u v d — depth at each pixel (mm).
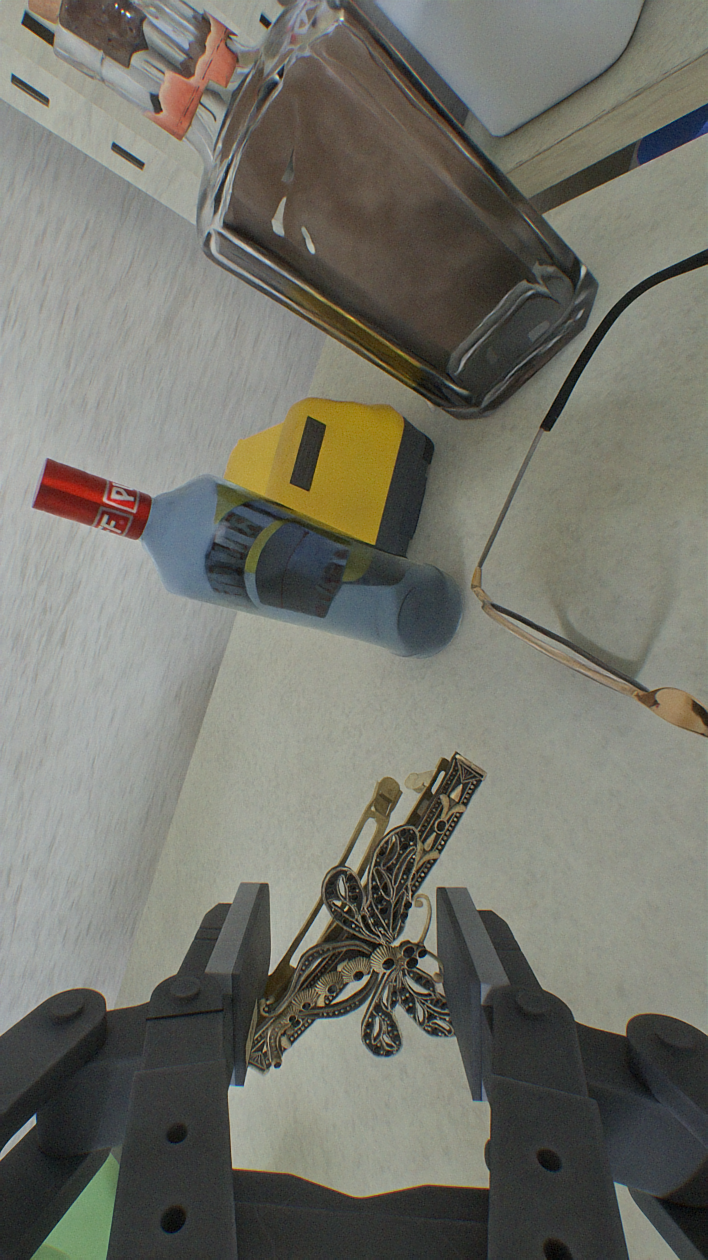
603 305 185
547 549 182
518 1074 69
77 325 321
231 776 323
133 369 343
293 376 399
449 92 415
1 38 218
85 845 392
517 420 206
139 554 369
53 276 310
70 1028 79
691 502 147
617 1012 131
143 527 150
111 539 358
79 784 381
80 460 338
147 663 388
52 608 348
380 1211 54
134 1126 58
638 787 141
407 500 233
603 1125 71
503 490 204
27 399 316
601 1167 52
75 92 236
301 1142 206
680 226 168
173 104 133
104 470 347
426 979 116
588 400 182
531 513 191
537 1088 62
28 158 291
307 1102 209
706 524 142
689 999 120
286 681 298
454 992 104
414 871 116
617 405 172
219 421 378
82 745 376
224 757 337
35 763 362
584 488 175
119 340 335
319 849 241
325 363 354
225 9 274
